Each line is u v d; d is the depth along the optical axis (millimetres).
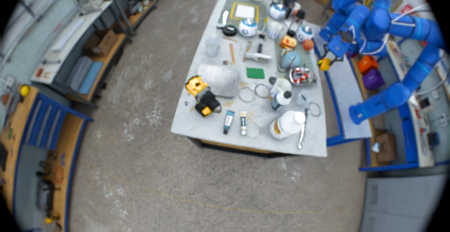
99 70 1467
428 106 635
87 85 1348
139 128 1464
